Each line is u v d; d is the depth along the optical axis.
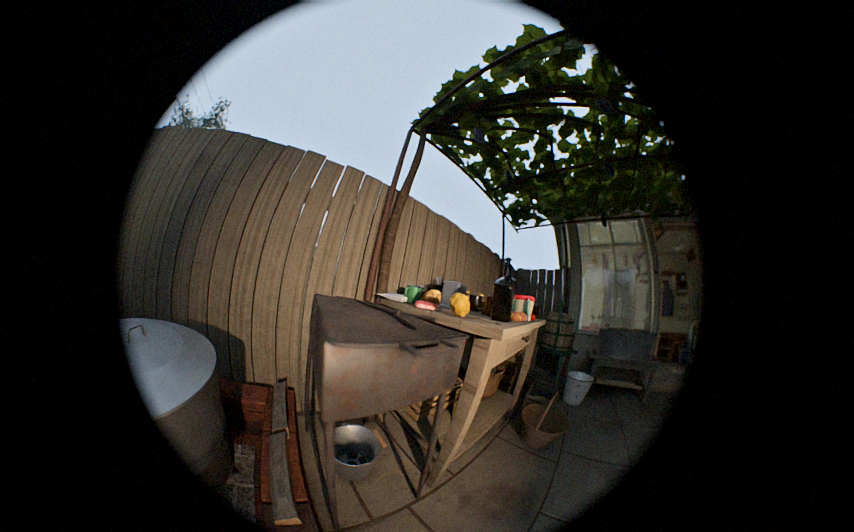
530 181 1.153
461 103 0.654
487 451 0.463
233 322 0.415
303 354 0.608
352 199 0.752
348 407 0.166
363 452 0.416
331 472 0.127
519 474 0.260
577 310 1.312
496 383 0.758
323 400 0.148
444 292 0.763
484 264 1.524
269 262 0.531
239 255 0.442
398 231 0.924
